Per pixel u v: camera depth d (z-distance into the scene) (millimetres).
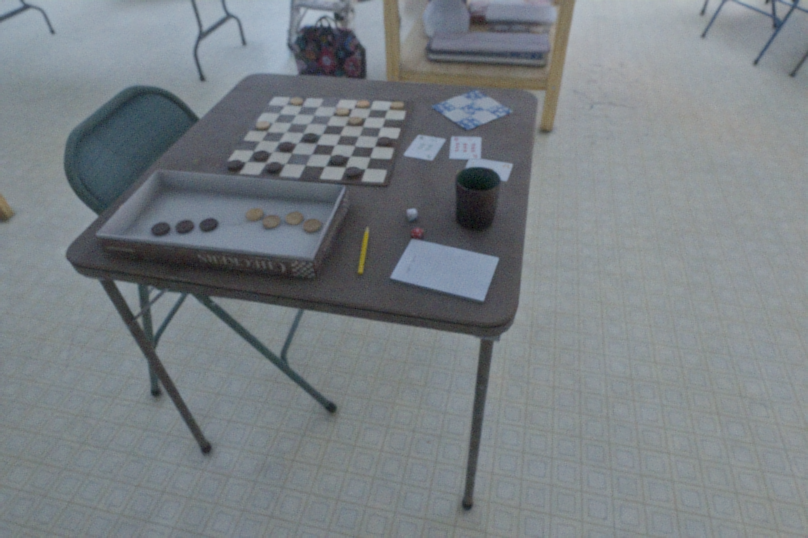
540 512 1257
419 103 1263
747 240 1942
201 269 858
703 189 2180
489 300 788
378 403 1488
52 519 1281
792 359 1553
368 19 3819
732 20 3575
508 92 1291
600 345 1612
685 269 1841
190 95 2987
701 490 1283
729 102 2725
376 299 797
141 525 1264
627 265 1865
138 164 1205
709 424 1409
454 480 1320
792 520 1226
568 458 1353
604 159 2369
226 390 1536
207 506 1292
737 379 1509
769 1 3778
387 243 891
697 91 2826
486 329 766
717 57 3140
